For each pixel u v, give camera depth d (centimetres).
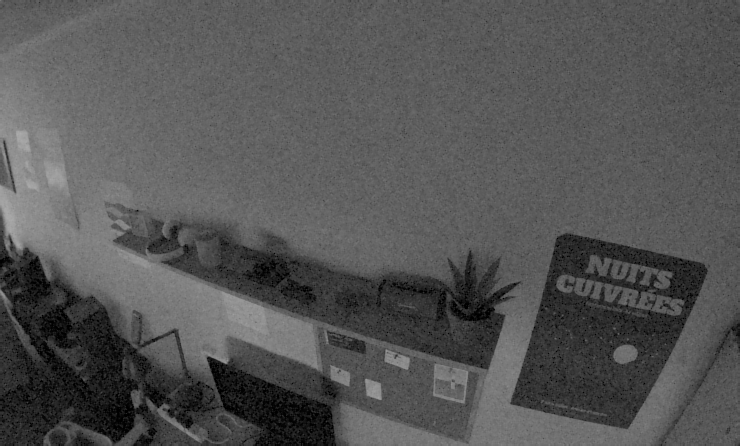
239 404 151.2
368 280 121.0
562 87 79.7
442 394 125.9
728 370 74.5
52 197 203.2
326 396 150.6
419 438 142.7
